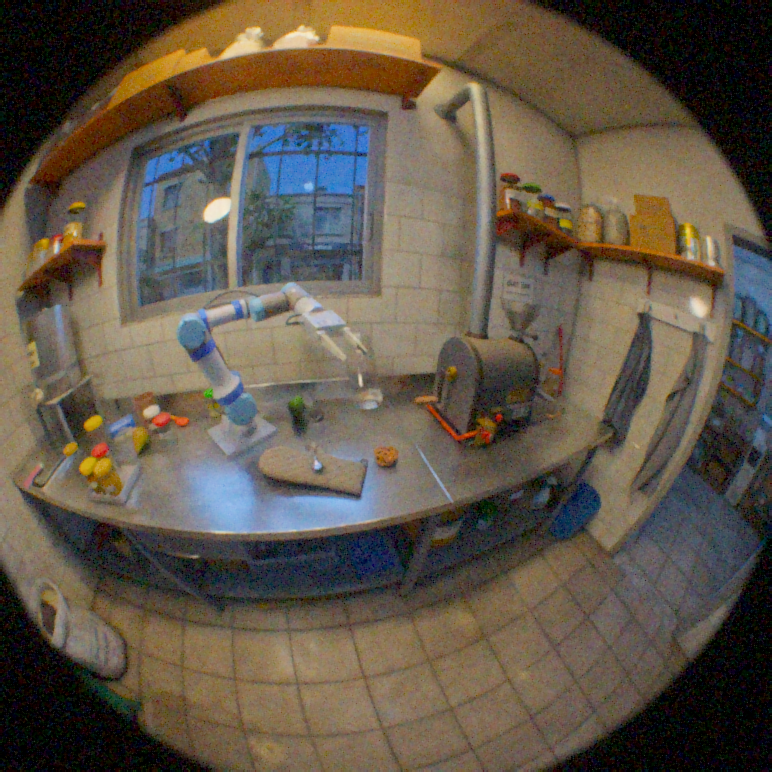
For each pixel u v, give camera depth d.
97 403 0.608
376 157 0.699
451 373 0.775
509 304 0.734
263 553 0.921
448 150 0.690
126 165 0.297
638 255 0.606
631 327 0.853
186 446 0.650
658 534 0.769
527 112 0.575
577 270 1.116
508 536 1.047
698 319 0.388
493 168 0.514
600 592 0.651
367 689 0.455
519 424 0.833
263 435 0.732
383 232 0.830
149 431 0.682
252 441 0.698
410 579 0.807
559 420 0.897
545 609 0.709
